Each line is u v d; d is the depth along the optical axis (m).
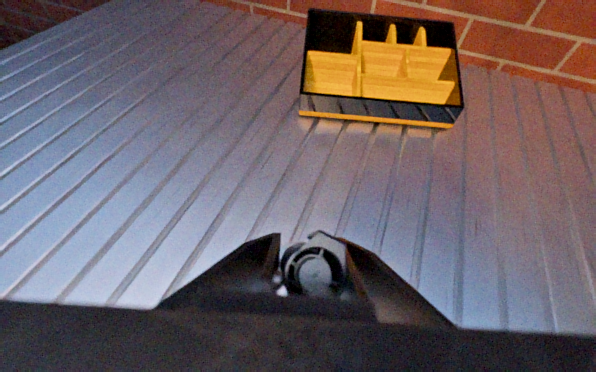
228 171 0.380
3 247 0.298
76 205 0.333
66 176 0.358
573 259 0.333
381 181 0.387
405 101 0.424
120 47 0.551
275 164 0.393
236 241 0.319
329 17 0.487
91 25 0.597
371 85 0.459
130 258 0.299
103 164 0.381
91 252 0.300
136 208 0.337
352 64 0.467
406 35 0.504
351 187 0.378
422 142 0.440
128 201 0.341
